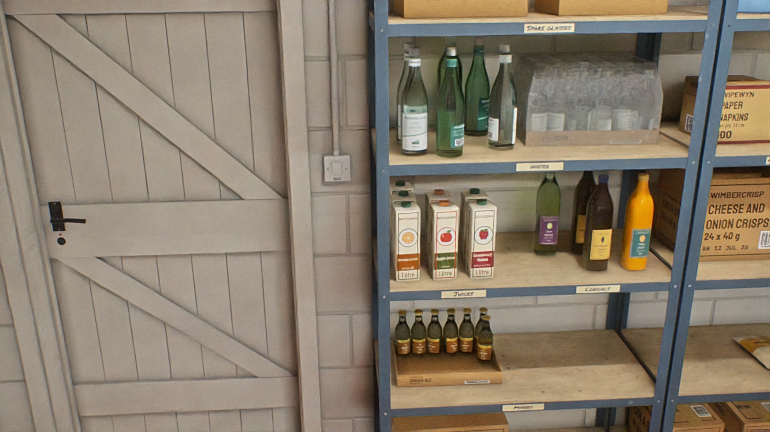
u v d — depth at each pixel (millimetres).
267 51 2378
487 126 2175
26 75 2354
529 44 2248
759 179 2110
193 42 2353
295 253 2422
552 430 2737
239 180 2505
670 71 2308
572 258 2231
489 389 2251
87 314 2661
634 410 2655
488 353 2373
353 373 2614
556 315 2588
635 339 2540
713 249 2184
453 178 2383
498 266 2178
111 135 2440
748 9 1901
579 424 2758
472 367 2367
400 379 2255
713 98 1902
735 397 2240
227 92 2416
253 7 2309
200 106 2426
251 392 2798
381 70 1820
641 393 2222
